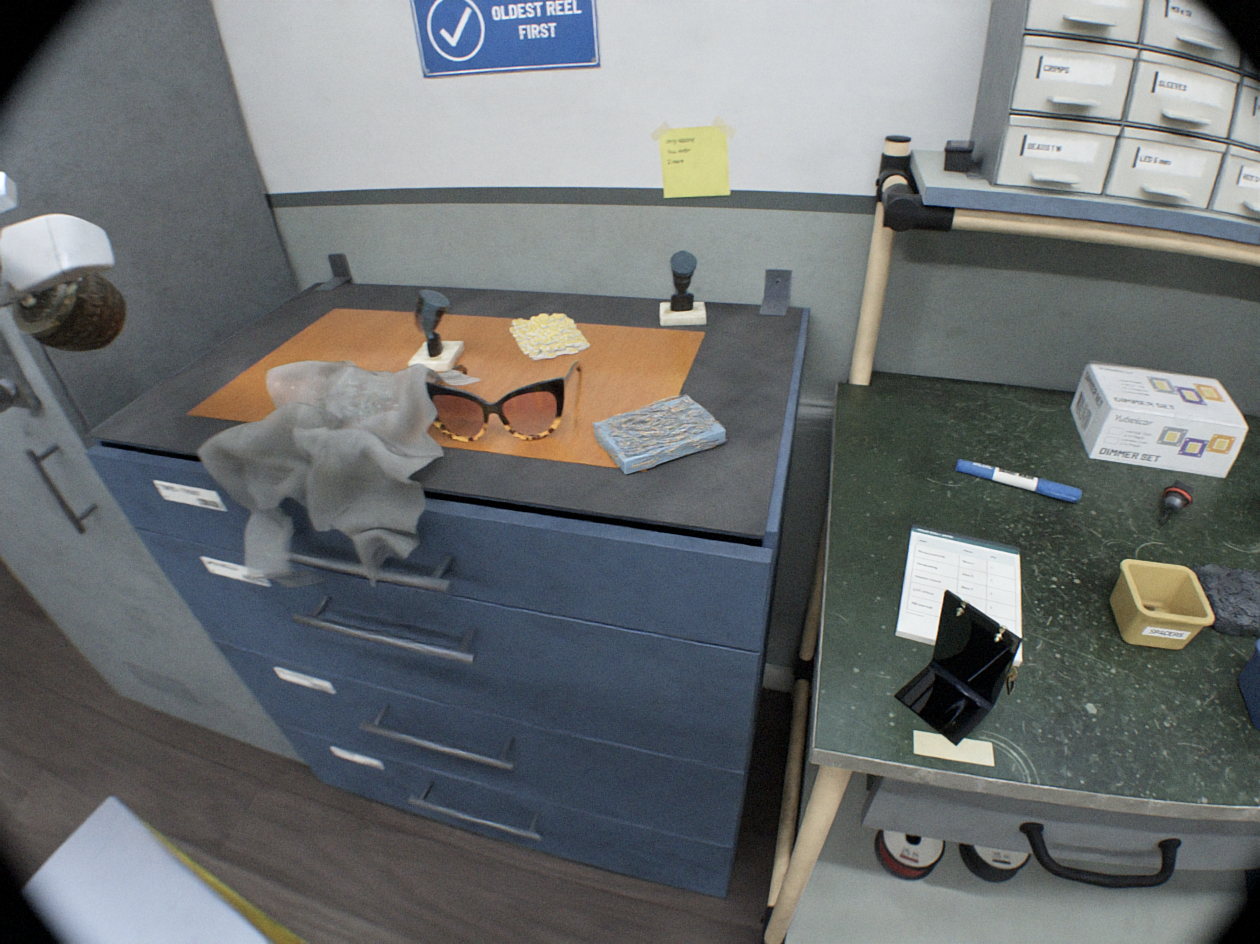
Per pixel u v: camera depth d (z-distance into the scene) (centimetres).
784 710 144.4
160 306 86.3
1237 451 67.7
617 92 80.3
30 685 154.3
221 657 107.6
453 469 63.1
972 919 90.7
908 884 96.0
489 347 83.9
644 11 73.5
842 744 48.3
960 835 55.3
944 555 62.2
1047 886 93.1
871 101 73.4
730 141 80.7
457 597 69.8
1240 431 66.3
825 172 80.0
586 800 94.6
